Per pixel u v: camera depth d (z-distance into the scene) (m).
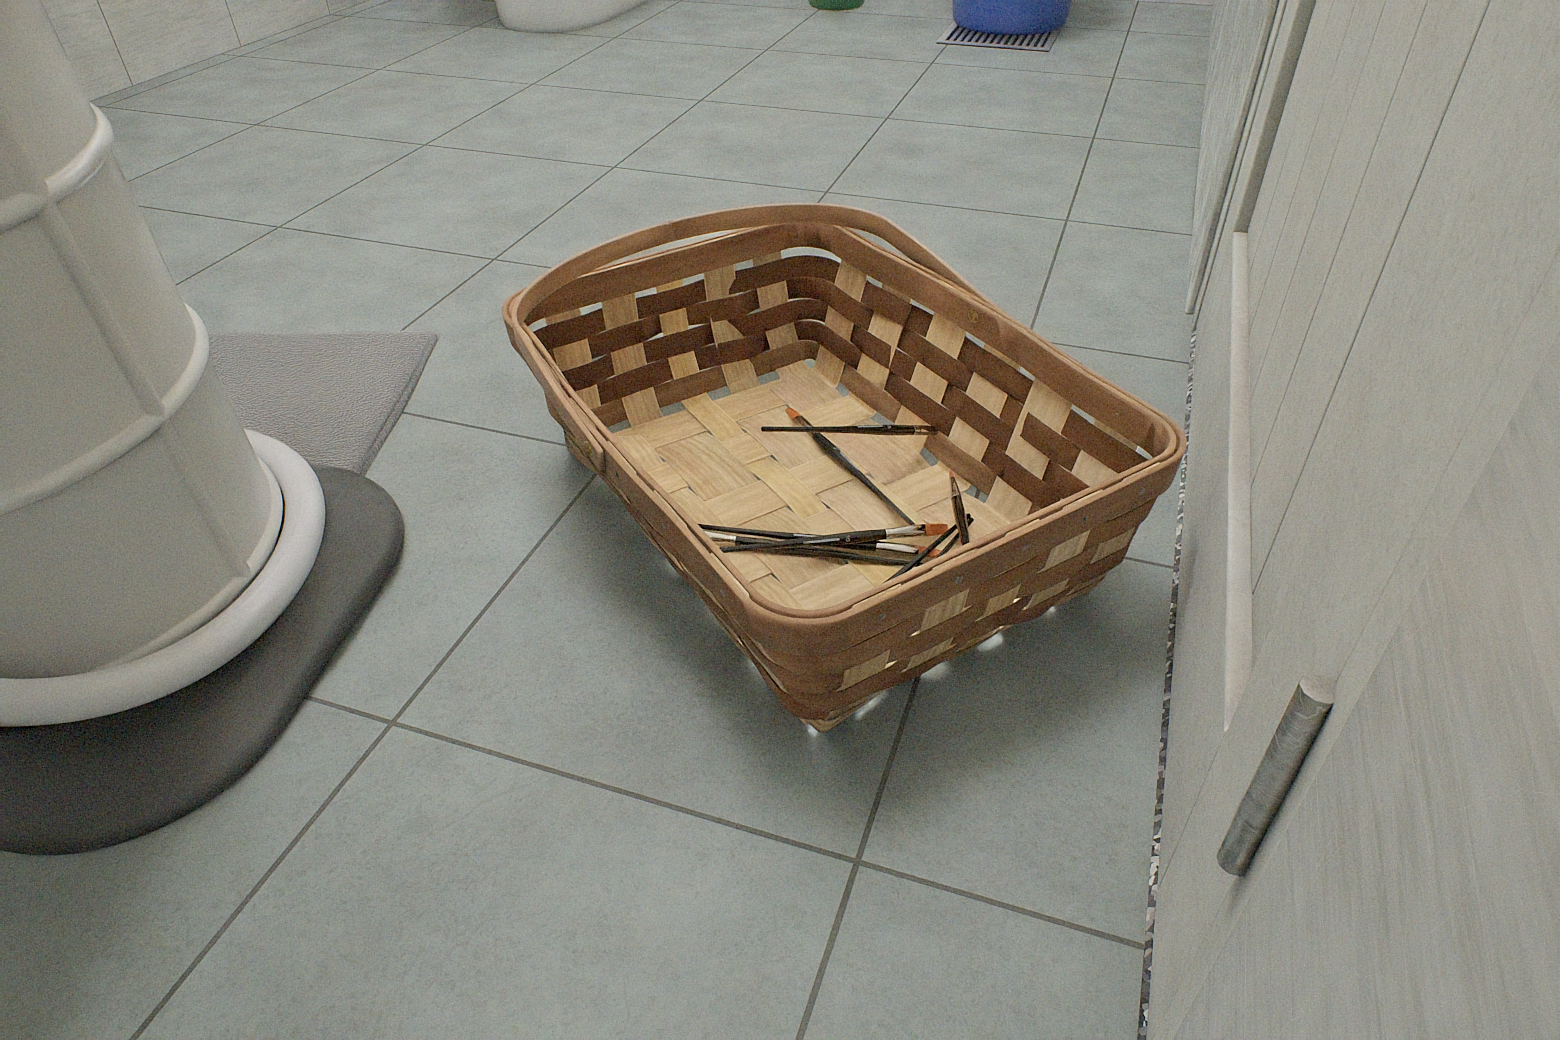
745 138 1.418
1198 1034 0.317
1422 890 0.178
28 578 0.515
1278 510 0.468
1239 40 1.053
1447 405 0.246
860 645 0.527
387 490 0.798
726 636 0.668
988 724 0.608
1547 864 0.140
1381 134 0.424
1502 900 0.150
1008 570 0.568
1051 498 0.718
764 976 0.491
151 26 1.665
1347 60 0.537
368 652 0.662
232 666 0.608
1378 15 0.482
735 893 0.525
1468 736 0.172
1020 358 0.721
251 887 0.532
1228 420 0.613
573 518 0.767
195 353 0.579
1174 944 0.436
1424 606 0.205
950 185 1.272
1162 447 0.623
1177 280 1.059
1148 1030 0.453
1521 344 0.205
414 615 0.688
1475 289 0.244
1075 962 0.494
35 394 0.478
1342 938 0.211
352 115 1.522
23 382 0.472
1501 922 0.148
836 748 0.596
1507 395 0.207
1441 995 0.162
